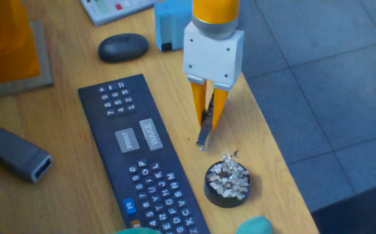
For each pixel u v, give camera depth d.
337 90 2.598
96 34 1.750
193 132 1.599
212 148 1.576
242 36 1.440
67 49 1.727
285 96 2.586
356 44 2.708
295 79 2.626
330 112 2.548
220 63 1.452
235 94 1.652
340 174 2.416
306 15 2.786
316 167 2.431
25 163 1.527
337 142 2.482
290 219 1.484
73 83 1.673
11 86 1.654
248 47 2.706
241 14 2.793
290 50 2.697
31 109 1.636
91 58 1.711
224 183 1.494
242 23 2.769
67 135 1.598
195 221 1.470
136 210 1.478
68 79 1.680
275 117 2.539
